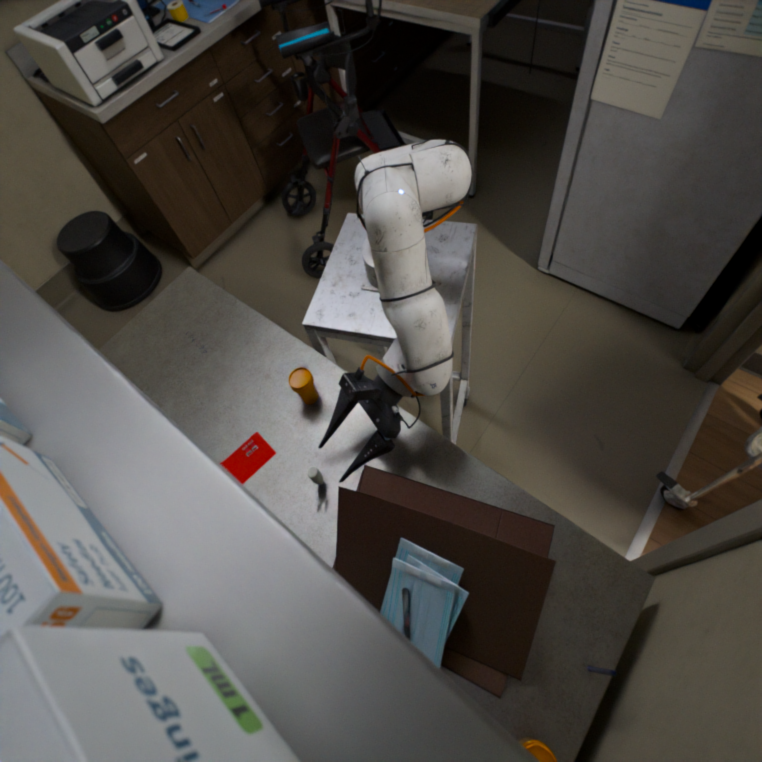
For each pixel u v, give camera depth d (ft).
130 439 0.917
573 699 2.066
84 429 0.947
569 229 5.981
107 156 6.567
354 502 2.114
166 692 0.509
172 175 6.755
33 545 0.591
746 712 1.290
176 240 7.524
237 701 0.621
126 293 7.658
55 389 1.012
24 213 7.105
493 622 2.024
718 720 1.388
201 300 3.654
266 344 3.334
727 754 1.270
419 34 9.679
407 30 9.331
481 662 2.136
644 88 4.259
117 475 0.882
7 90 6.292
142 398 0.965
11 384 1.039
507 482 2.585
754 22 3.473
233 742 0.532
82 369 1.028
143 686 0.485
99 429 0.941
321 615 0.706
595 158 5.059
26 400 1.009
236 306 3.564
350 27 8.149
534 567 1.839
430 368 2.134
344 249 3.610
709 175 4.444
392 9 6.251
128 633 0.547
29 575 0.568
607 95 4.507
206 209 7.482
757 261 5.090
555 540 2.400
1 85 6.220
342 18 7.785
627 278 5.952
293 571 0.745
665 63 4.017
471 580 1.996
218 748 0.499
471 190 7.776
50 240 7.569
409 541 2.068
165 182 6.719
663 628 2.135
